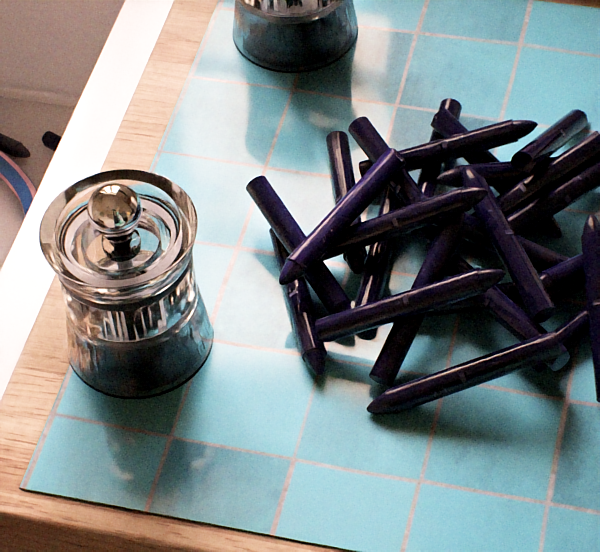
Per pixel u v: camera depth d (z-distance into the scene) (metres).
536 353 0.719
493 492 0.710
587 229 0.760
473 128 0.850
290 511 0.709
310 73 0.882
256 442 0.733
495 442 0.727
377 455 0.725
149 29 0.927
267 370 0.758
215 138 0.855
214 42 0.902
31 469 0.730
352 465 0.723
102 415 0.746
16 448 0.738
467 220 0.773
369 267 0.779
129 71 0.906
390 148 0.793
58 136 1.188
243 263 0.800
